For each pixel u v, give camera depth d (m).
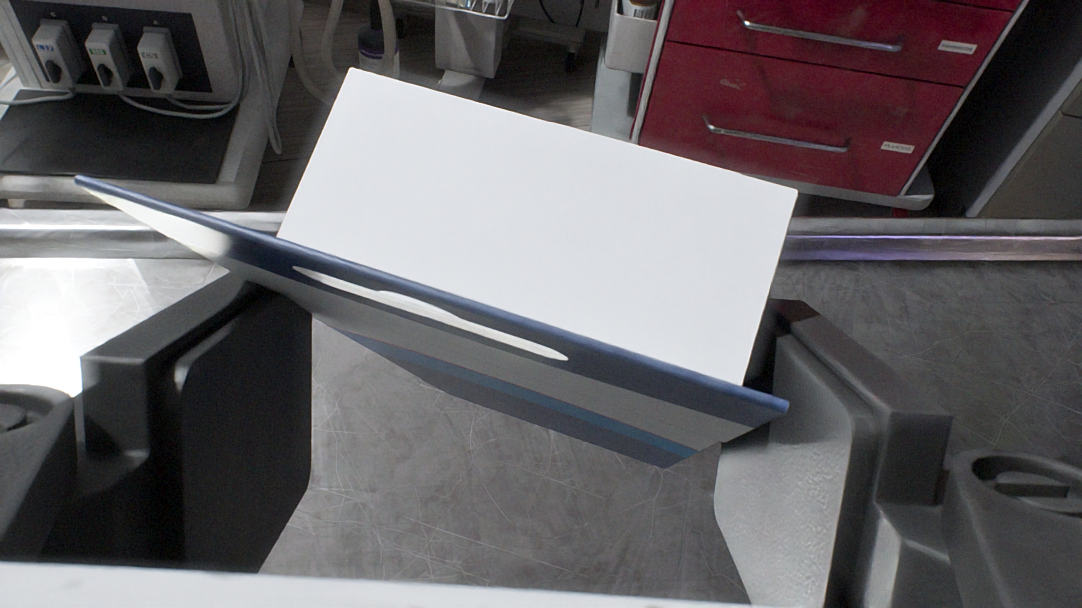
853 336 0.434
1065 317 0.461
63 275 0.404
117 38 1.406
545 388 0.090
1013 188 1.577
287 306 0.090
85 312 0.391
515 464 0.363
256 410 0.082
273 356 0.086
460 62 1.798
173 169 1.403
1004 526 0.051
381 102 0.093
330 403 0.373
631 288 0.085
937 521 0.062
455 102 0.092
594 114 1.693
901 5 1.317
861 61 1.404
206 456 0.069
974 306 0.459
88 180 0.060
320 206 0.091
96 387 0.062
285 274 0.070
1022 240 0.481
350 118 0.093
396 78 1.736
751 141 1.565
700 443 0.090
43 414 0.060
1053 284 0.478
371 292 0.067
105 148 1.418
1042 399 0.420
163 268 0.413
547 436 0.374
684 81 1.477
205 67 1.482
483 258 0.087
